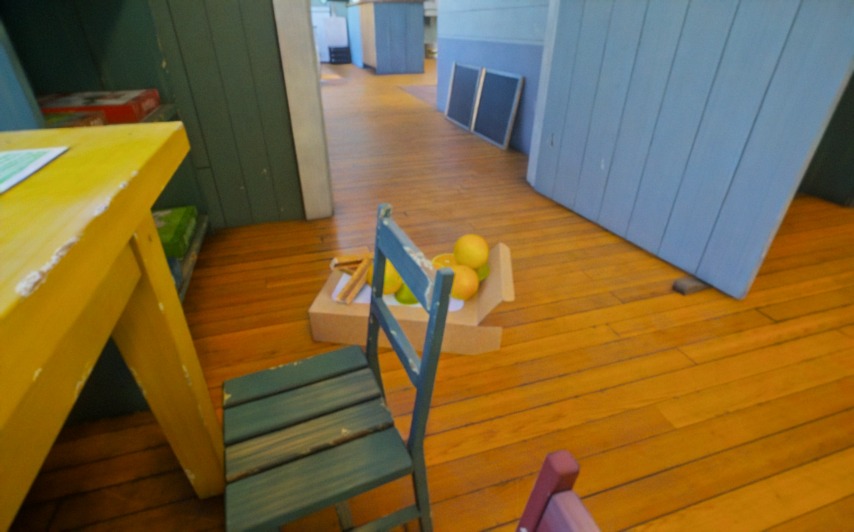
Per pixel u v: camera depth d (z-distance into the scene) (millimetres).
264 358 886
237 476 428
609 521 593
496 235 1393
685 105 1073
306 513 406
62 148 358
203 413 548
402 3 5419
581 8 1324
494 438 712
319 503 406
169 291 480
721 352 894
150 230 446
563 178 1555
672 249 1188
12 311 161
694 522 591
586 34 1325
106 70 1107
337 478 424
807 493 626
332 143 2480
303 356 891
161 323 460
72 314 199
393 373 846
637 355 888
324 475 426
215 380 832
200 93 1244
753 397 787
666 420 742
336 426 478
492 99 2439
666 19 1076
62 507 615
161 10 1126
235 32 1197
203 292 1106
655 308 1033
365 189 1787
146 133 415
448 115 3060
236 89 1266
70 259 205
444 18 3040
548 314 1014
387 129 2799
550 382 822
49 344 179
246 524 385
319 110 1361
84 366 297
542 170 1660
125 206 278
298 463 438
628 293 1090
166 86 1162
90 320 314
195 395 525
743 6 911
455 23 2870
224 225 1454
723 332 951
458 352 892
